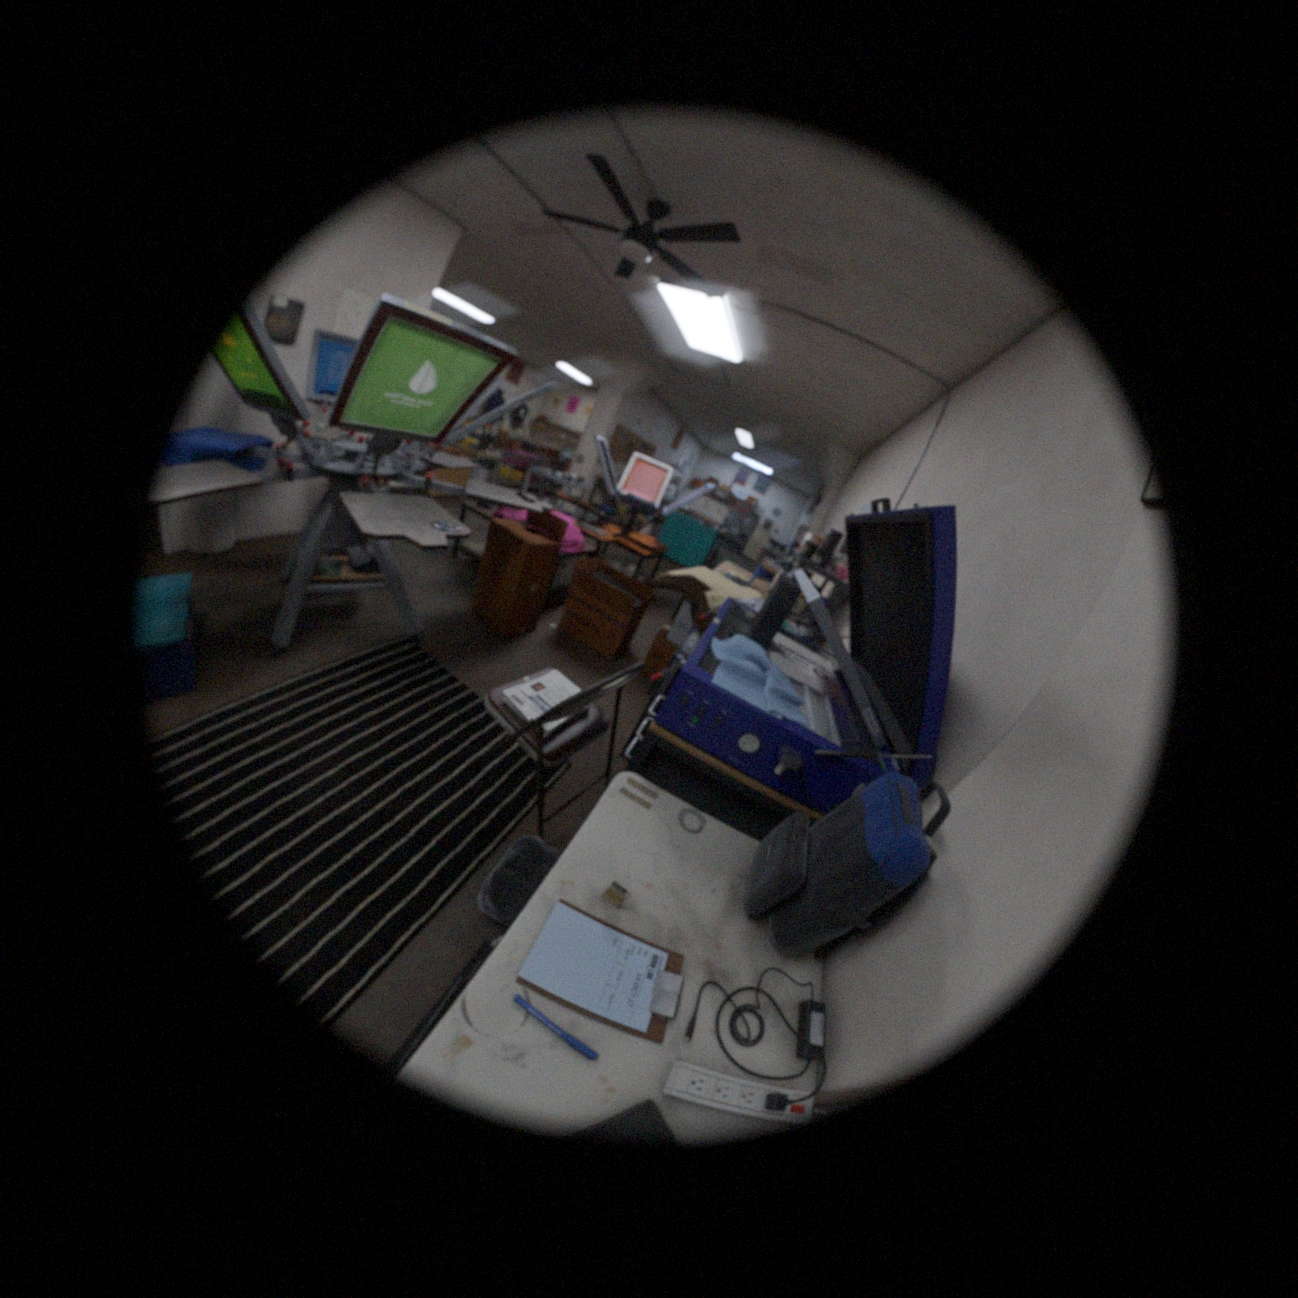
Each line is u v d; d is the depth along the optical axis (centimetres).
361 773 105.6
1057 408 64.7
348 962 53.4
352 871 76.0
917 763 69.4
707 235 117.5
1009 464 89.8
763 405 435.7
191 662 81.6
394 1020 47.2
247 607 129.8
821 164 64.6
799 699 89.9
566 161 96.2
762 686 92.8
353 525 182.0
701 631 227.0
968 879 35.7
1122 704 24.0
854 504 348.5
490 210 148.0
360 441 106.3
